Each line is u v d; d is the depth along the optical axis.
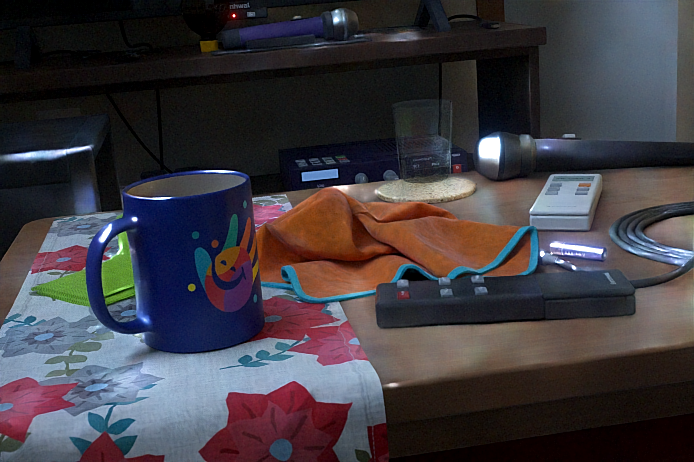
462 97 2.051
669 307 0.621
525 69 1.691
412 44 1.587
